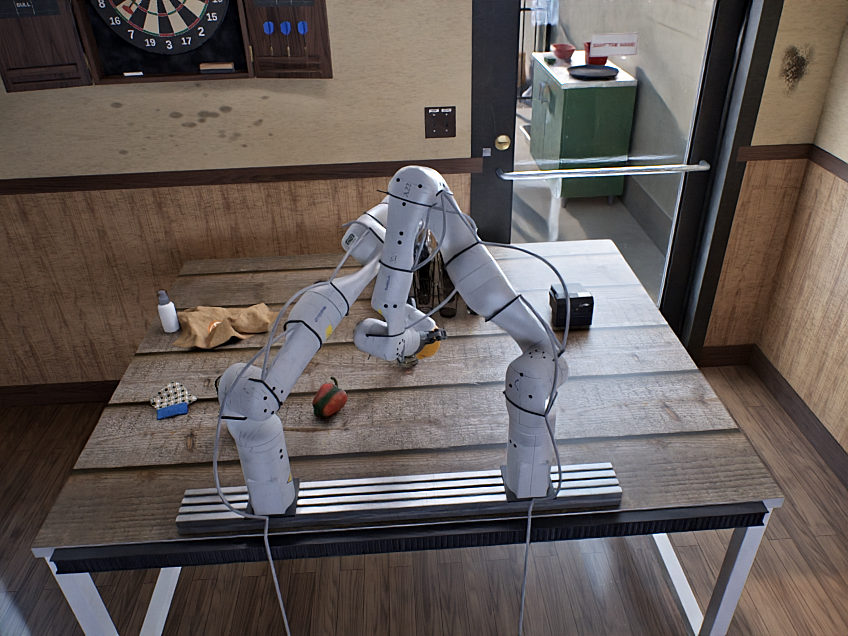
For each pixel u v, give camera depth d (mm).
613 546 2282
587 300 1927
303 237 2651
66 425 2886
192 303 2148
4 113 2322
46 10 2073
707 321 2992
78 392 2979
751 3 2355
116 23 2147
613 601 2103
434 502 1362
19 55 2116
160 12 2138
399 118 2423
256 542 1339
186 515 1347
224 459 1538
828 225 2505
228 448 1569
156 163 2453
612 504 1391
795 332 2758
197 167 2471
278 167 2484
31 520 2437
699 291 2907
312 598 2138
